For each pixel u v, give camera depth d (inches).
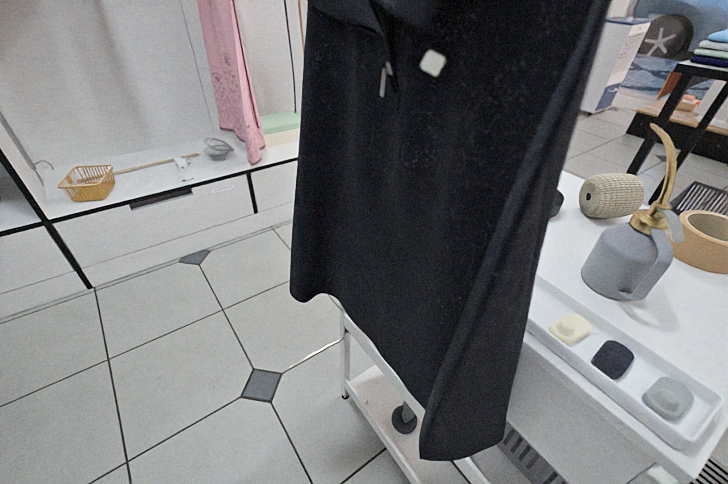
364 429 44.10
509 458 26.91
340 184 21.09
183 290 60.91
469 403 15.37
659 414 14.12
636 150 110.96
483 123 11.41
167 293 60.30
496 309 11.74
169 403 45.99
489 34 10.39
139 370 49.40
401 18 9.64
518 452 25.77
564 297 18.34
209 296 60.03
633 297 17.54
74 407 45.42
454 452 17.79
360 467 40.96
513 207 9.55
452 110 12.66
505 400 16.49
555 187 9.55
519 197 9.28
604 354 15.60
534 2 9.16
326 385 48.36
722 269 20.77
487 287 11.02
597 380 15.01
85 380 48.16
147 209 58.94
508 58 10.14
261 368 50.05
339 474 40.31
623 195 23.06
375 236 20.13
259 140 64.22
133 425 43.86
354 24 13.55
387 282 20.72
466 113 11.85
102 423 43.99
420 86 13.21
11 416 44.52
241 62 55.24
